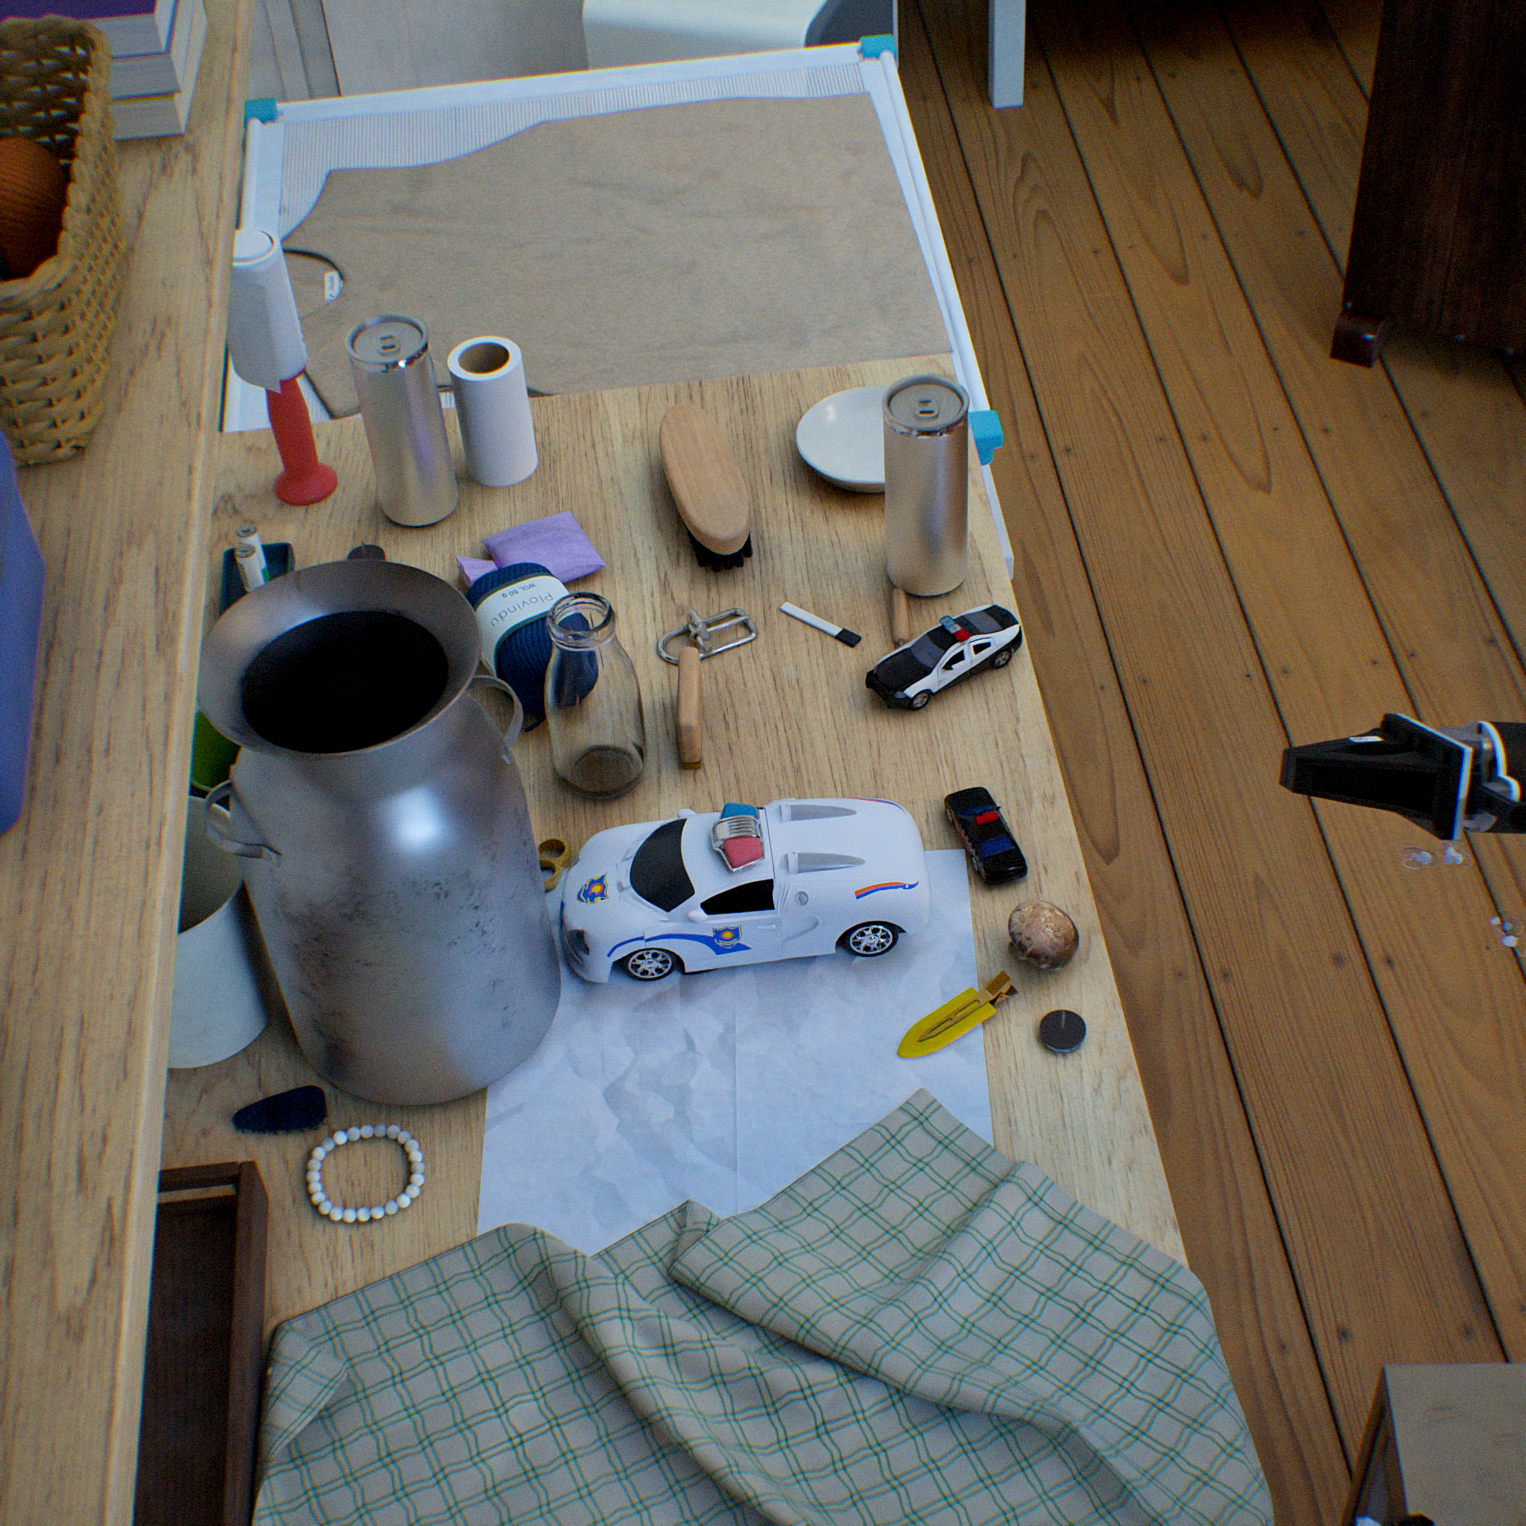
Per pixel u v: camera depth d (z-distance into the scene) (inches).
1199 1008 94.84
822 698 65.34
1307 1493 80.81
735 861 57.21
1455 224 114.17
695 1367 51.03
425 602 51.81
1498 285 115.22
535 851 55.15
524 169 94.72
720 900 57.46
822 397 74.23
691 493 69.03
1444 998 94.50
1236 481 116.17
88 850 34.01
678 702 63.08
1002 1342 51.65
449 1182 55.37
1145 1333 51.61
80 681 36.38
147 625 37.15
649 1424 50.78
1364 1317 85.19
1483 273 115.20
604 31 125.06
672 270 89.51
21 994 32.29
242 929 56.02
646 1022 58.17
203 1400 51.62
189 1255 54.13
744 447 72.79
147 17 44.96
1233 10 145.90
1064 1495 49.20
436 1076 55.77
